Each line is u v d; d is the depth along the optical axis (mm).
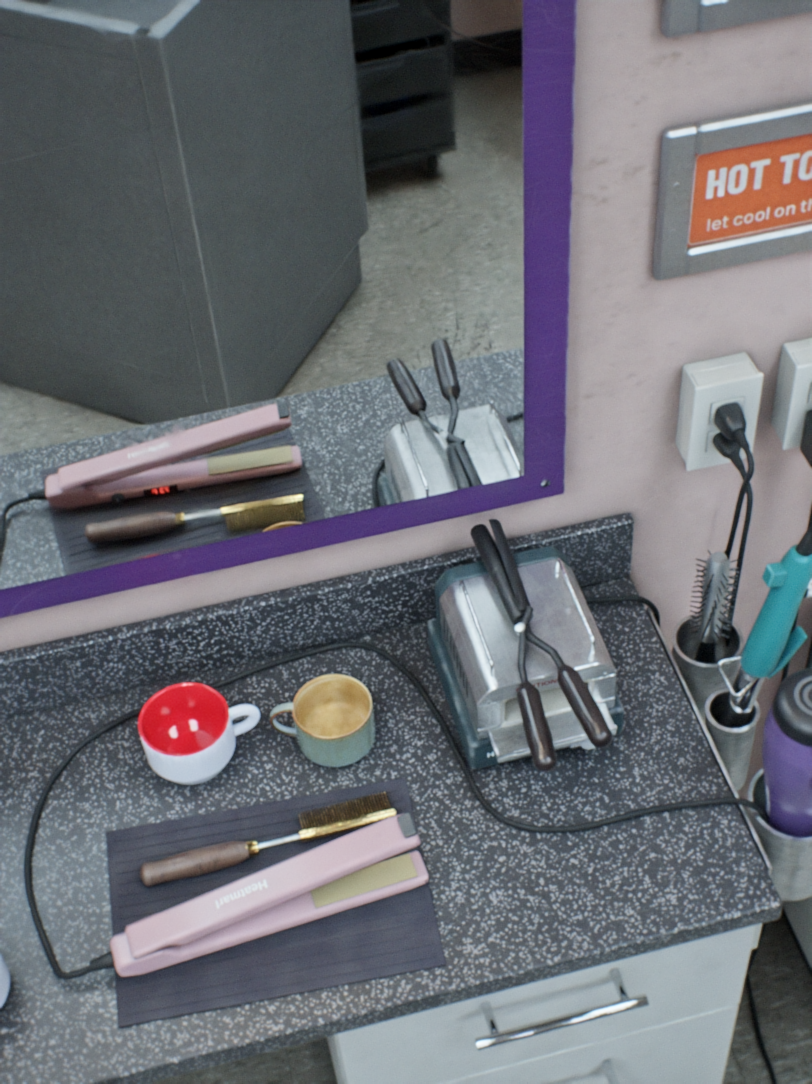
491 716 1556
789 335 1592
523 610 1560
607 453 1650
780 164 1425
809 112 1382
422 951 1482
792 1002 2322
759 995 2332
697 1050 1746
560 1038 1637
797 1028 2295
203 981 1473
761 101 1377
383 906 1515
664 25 1287
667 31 1289
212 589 1650
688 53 1324
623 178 1400
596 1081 1739
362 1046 1539
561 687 1500
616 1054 1700
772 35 1332
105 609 1632
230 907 1459
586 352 1540
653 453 1667
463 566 1629
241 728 1631
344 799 1597
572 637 1560
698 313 1539
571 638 1559
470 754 1590
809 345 1592
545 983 1538
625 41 1301
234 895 1465
